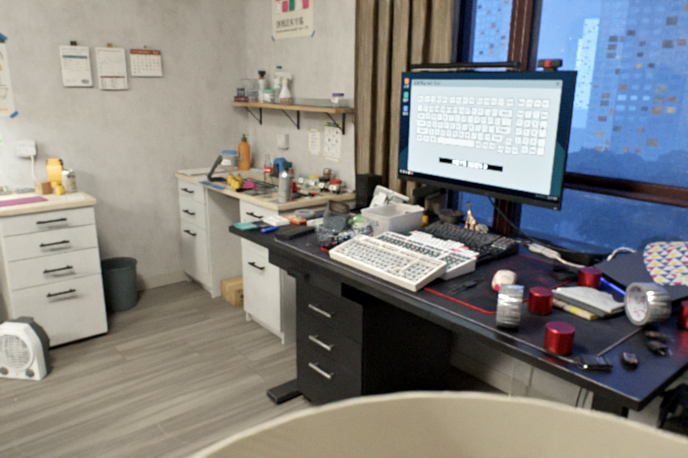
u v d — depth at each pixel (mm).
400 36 2402
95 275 2727
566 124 1627
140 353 2667
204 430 2085
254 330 2929
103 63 3035
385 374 1977
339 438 139
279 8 3227
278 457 132
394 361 1995
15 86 2805
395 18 2421
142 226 3394
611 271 1585
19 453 1945
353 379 1930
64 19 2883
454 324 1330
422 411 142
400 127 2157
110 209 3246
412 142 2121
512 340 1237
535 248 1890
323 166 3142
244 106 3673
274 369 2534
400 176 2200
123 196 3279
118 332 2886
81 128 3049
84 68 2979
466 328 1302
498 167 1834
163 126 3346
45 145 2951
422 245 1795
